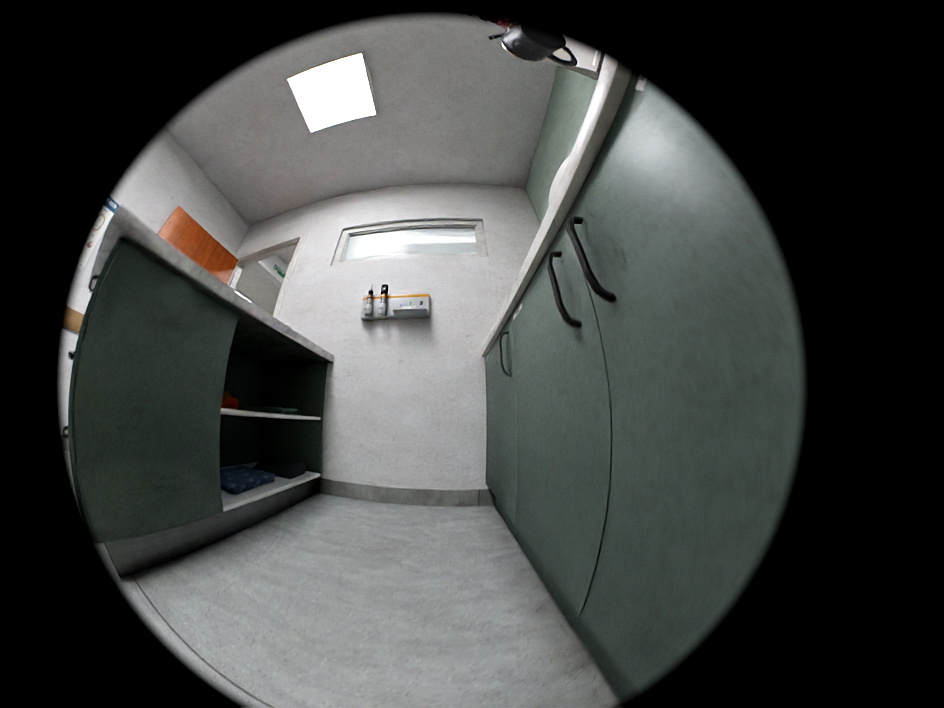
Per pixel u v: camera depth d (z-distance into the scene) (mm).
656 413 154
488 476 997
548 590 361
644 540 131
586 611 165
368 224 1467
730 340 65
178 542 246
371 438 1153
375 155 1200
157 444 260
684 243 89
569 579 238
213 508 402
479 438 1123
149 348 244
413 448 1132
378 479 1110
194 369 397
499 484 785
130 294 158
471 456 1108
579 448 300
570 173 202
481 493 1063
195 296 367
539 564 448
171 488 276
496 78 475
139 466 193
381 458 1130
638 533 143
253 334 746
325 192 1512
